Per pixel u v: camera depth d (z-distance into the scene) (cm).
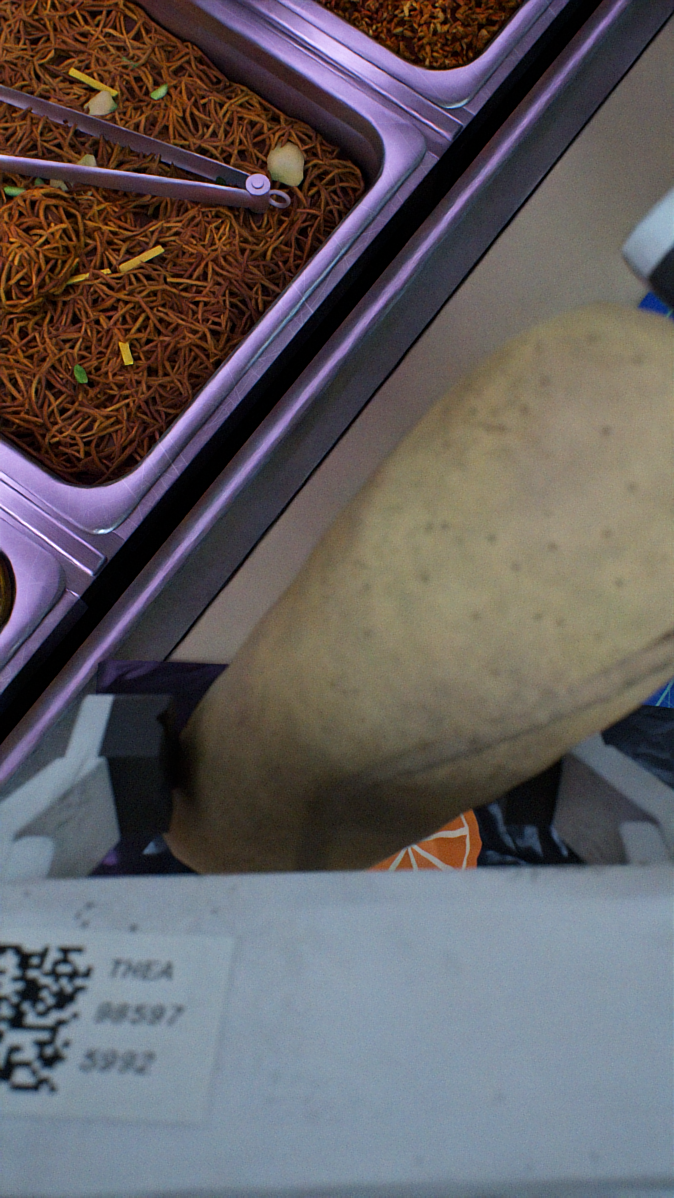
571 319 9.5
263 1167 9.3
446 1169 9.3
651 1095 9.9
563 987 10.9
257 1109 9.8
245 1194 9.2
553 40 76.4
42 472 54.9
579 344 9.2
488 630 10.1
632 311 9.8
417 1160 9.4
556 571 9.4
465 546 9.7
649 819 14.1
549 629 9.9
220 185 62.7
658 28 53.7
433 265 50.6
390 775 12.7
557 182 51.4
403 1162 9.4
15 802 14.3
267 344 57.2
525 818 16.3
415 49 61.9
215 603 45.6
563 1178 9.3
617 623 9.8
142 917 11.6
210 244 62.0
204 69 64.9
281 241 62.7
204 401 56.2
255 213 63.2
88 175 61.1
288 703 13.2
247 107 65.0
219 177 62.9
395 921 11.6
